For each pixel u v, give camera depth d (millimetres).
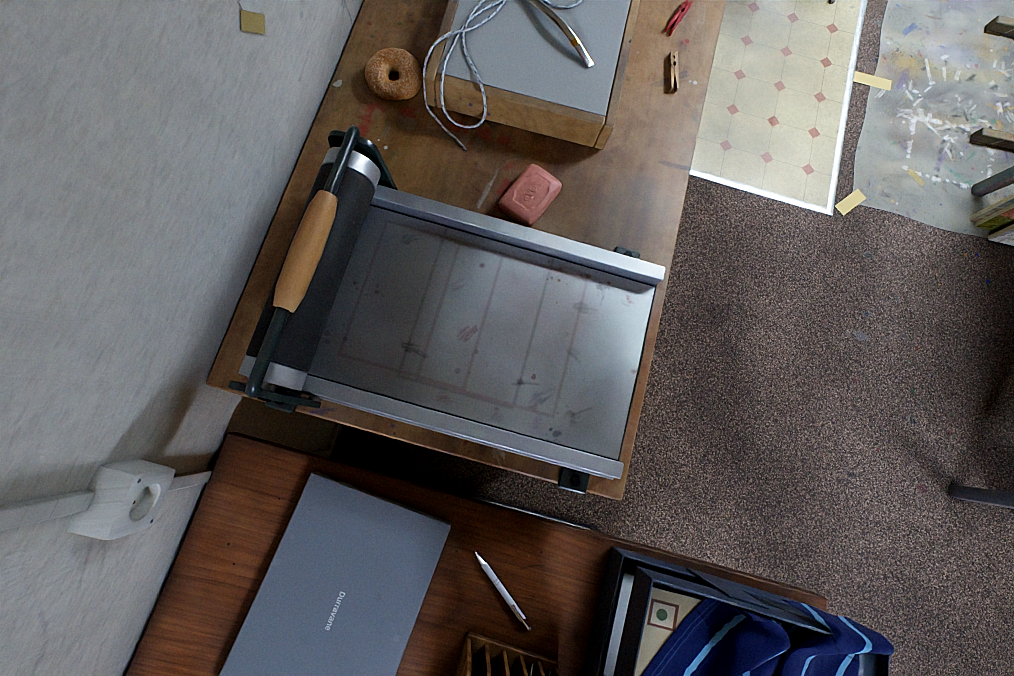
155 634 642
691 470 1477
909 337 1624
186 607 651
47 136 346
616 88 682
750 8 1856
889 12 1896
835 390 1566
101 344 441
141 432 530
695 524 1444
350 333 611
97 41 363
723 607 590
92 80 366
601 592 692
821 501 1488
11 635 449
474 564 689
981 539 1502
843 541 1468
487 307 632
